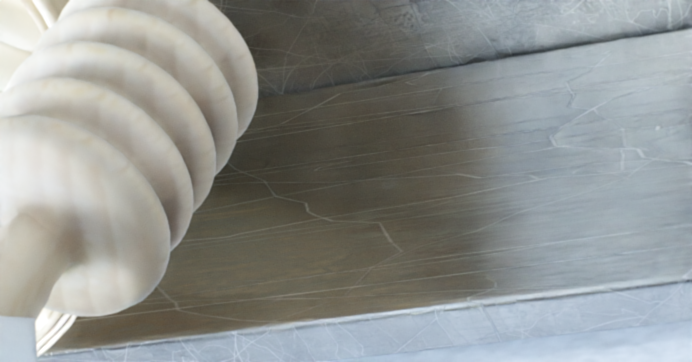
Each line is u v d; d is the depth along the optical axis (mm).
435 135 497
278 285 476
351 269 470
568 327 449
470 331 456
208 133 138
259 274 481
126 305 136
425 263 463
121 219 129
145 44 140
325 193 495
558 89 493
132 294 134
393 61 519
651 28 496
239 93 147
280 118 526
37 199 130
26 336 110
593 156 469
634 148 466
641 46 493
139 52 139
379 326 459
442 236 467
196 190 141
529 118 488
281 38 517
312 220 489
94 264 133
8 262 125
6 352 108
